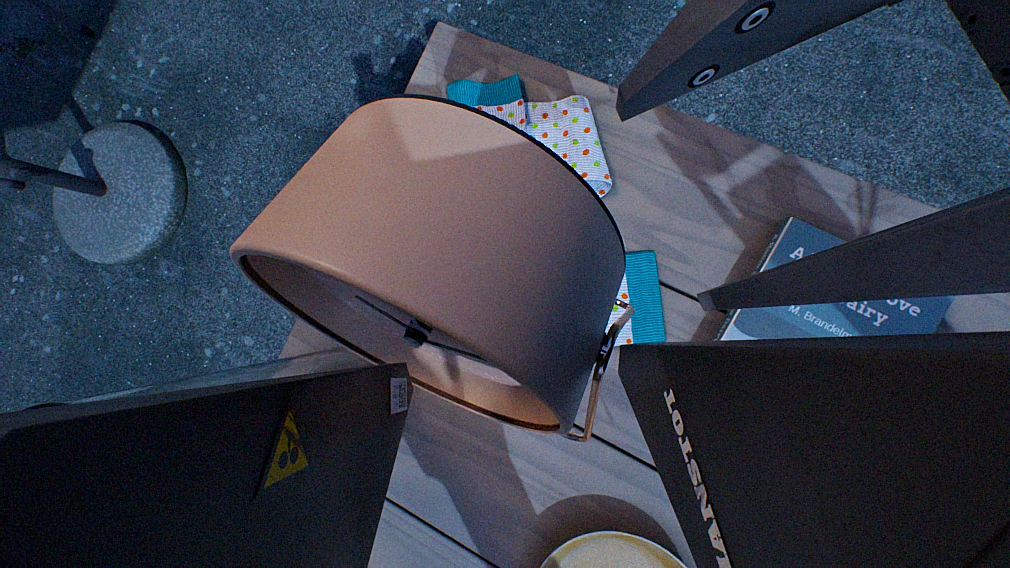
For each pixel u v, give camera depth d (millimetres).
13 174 1013
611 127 358
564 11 1130
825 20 99
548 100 369
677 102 1066
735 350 52
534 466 353
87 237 1256
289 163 1246
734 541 56
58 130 1401
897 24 992
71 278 1357
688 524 73
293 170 1242
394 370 102
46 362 1355
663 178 349
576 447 348
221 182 1282
